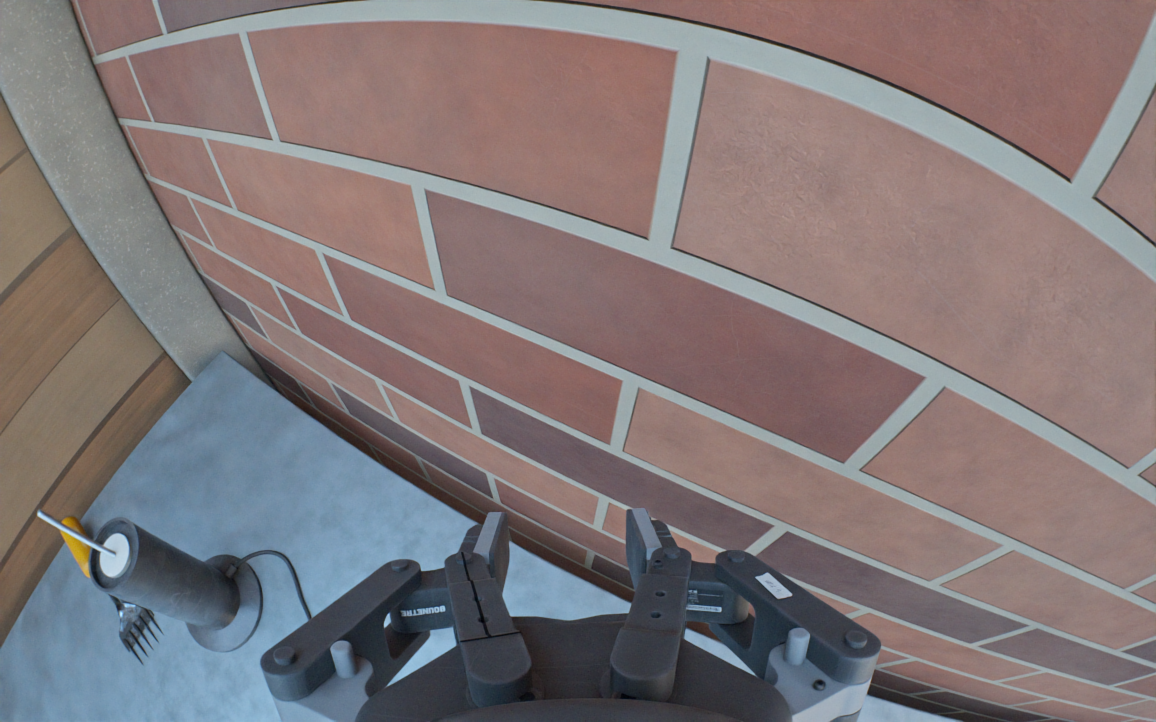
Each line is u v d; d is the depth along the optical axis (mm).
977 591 203
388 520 422
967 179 90
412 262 241
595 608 380
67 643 282
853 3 77
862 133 99
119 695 268
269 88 189
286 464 450
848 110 97
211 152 264
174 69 212
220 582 327
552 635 96
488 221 192
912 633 279
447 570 124
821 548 251
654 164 138
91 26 217
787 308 151
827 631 85
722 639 119
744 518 267
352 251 263
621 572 470
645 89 121
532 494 414
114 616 317
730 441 220
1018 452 132
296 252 304
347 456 461
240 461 447
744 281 153
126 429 472
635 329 197
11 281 273
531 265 199
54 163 265
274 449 460
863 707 311
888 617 277
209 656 318
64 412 374
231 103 212
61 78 233
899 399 151
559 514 420
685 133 125
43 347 331
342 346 388
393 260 249
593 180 153
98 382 416
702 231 147
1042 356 105
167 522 393
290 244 300
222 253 395
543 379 262
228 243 367
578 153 148
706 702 71
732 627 120
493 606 98
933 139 89
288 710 72
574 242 178
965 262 105
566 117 140
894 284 123
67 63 231
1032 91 65
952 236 103
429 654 349
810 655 85
